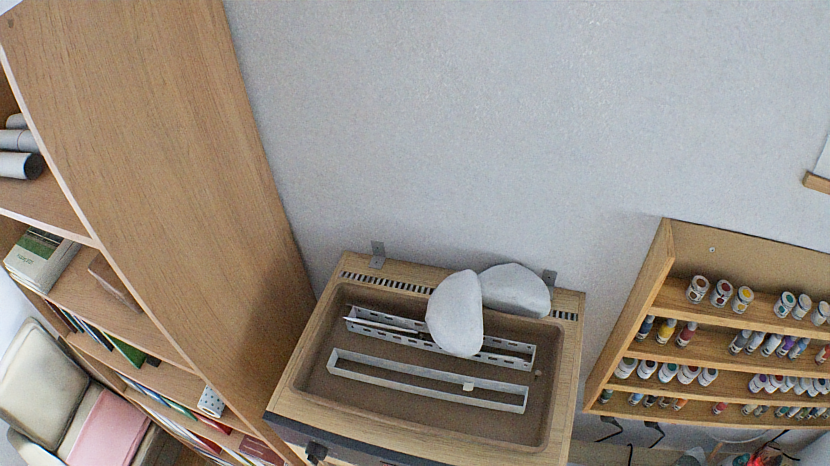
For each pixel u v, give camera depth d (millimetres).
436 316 633
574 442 1125
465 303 632
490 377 648
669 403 848
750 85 405
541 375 643
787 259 543
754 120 433
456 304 636
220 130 582
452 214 707
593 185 589
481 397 627
